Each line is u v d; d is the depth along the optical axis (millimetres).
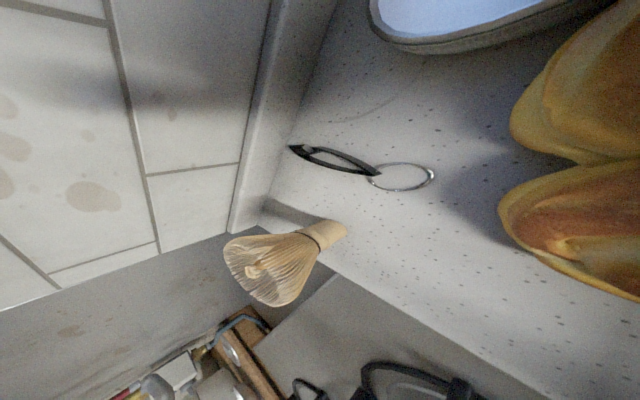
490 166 83
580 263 61
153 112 105
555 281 79
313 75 133
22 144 86
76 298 170
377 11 78
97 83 86
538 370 90
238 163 167
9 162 87
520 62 71
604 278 56
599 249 56
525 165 76
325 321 240
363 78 110
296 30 107
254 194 194
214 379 640
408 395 178
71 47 75
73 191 110
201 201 175
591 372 78
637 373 71
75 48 76
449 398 133
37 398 262
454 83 85
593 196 51
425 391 164
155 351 416
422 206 106
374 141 115
